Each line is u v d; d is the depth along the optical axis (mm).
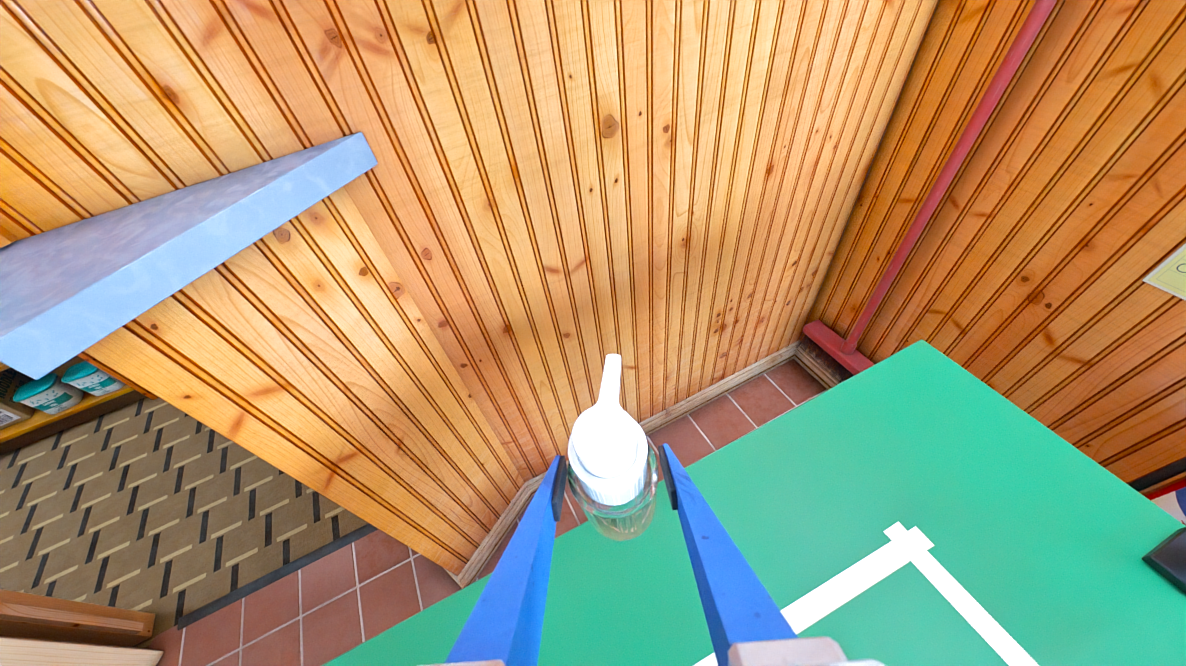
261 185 433
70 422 1716
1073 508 442
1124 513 433
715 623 90
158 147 426
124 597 1267
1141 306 677
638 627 424
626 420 137
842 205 1034
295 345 545
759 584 90
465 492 1004
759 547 456
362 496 732
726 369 1357
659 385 1229
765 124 756
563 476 161
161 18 374
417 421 782
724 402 1426
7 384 1626
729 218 880
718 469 515
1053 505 446
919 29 767
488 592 99
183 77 402
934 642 389
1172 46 552
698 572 108
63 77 370
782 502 481
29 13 341
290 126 462
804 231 1034
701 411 1416
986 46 714
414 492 847
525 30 499
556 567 468
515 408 991
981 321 903
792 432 532
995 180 779
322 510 1363
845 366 1223
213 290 449
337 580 1221
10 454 1678
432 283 673
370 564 1238
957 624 395
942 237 903
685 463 1310
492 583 102
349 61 447
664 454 161
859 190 1022
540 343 882
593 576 458
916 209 927
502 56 506
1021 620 391
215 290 450
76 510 1478
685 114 670
